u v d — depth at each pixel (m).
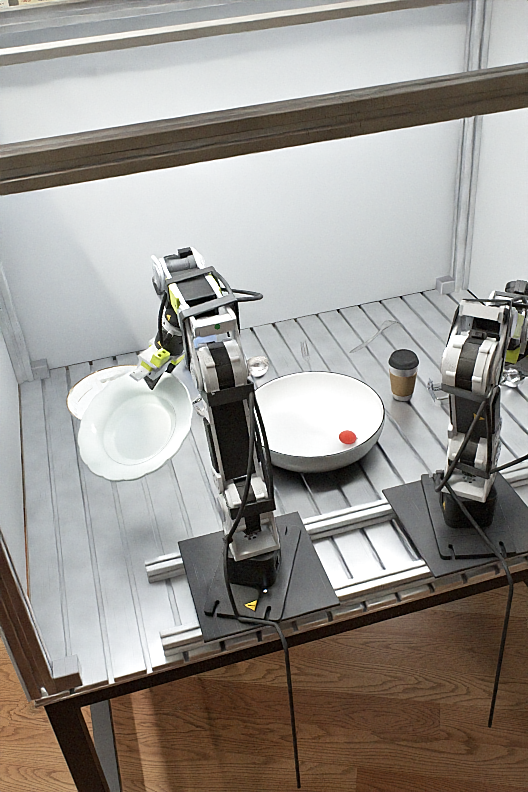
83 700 1.265
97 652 1.283
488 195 1.955
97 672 1.252
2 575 1.063
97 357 2.018
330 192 1.943
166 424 1.514
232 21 1.159
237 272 1.994
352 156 1.907
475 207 2.031
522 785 1.849
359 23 1.740
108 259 1.882
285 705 2.065
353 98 0.840
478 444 1.304
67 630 1.339
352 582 1.322
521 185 1.803
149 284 1.946
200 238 1.916
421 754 1.929
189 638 1.256
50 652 1.290
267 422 1.726
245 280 2.012
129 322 1.988
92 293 1.918
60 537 1.505
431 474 1.575
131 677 1.251
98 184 1.778
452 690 2.063
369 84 1.821
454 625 2.229
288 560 1.351
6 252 1.806
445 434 1.668
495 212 1.940
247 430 1.237
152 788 1.911
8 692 2.162
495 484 1.480
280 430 1.705
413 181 1.988
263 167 1.861
